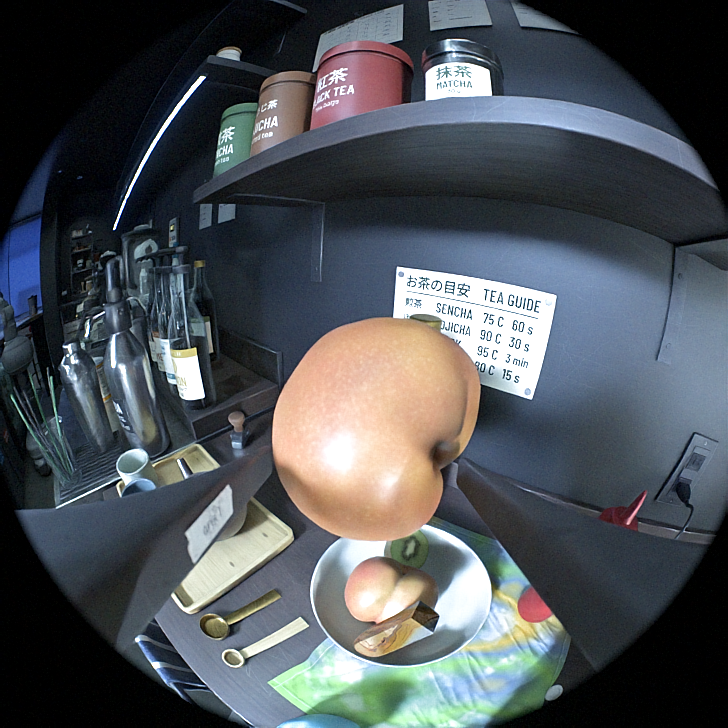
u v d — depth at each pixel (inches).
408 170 8.73
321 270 18.30
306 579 9.92
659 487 8.12
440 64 4.23
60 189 44.48
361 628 7.62
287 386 3.74
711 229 2.47
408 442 2.96
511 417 13.46
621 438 9.74
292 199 14.52
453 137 5.23
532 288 11.22
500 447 14.23
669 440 7.74
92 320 10.80
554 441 12.20
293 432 3.19
